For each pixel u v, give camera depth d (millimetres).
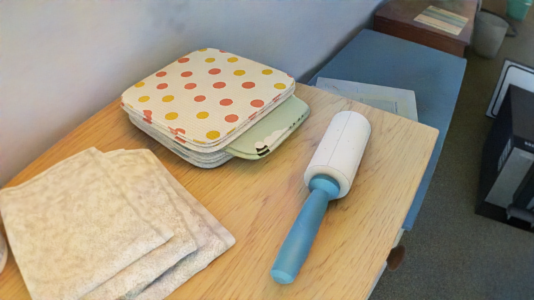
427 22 1493
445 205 1340
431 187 1413
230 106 446
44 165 435
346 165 374
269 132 434
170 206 360
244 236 362
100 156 401
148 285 308
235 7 744
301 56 1121
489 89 1970
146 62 594
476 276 1092
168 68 518
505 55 2339
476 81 2032
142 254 305
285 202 394
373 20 1685
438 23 1495
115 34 512
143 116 446
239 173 426
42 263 288
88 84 505
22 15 364
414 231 1259
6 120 399
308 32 1100
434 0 1757
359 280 322
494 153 1280
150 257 304
